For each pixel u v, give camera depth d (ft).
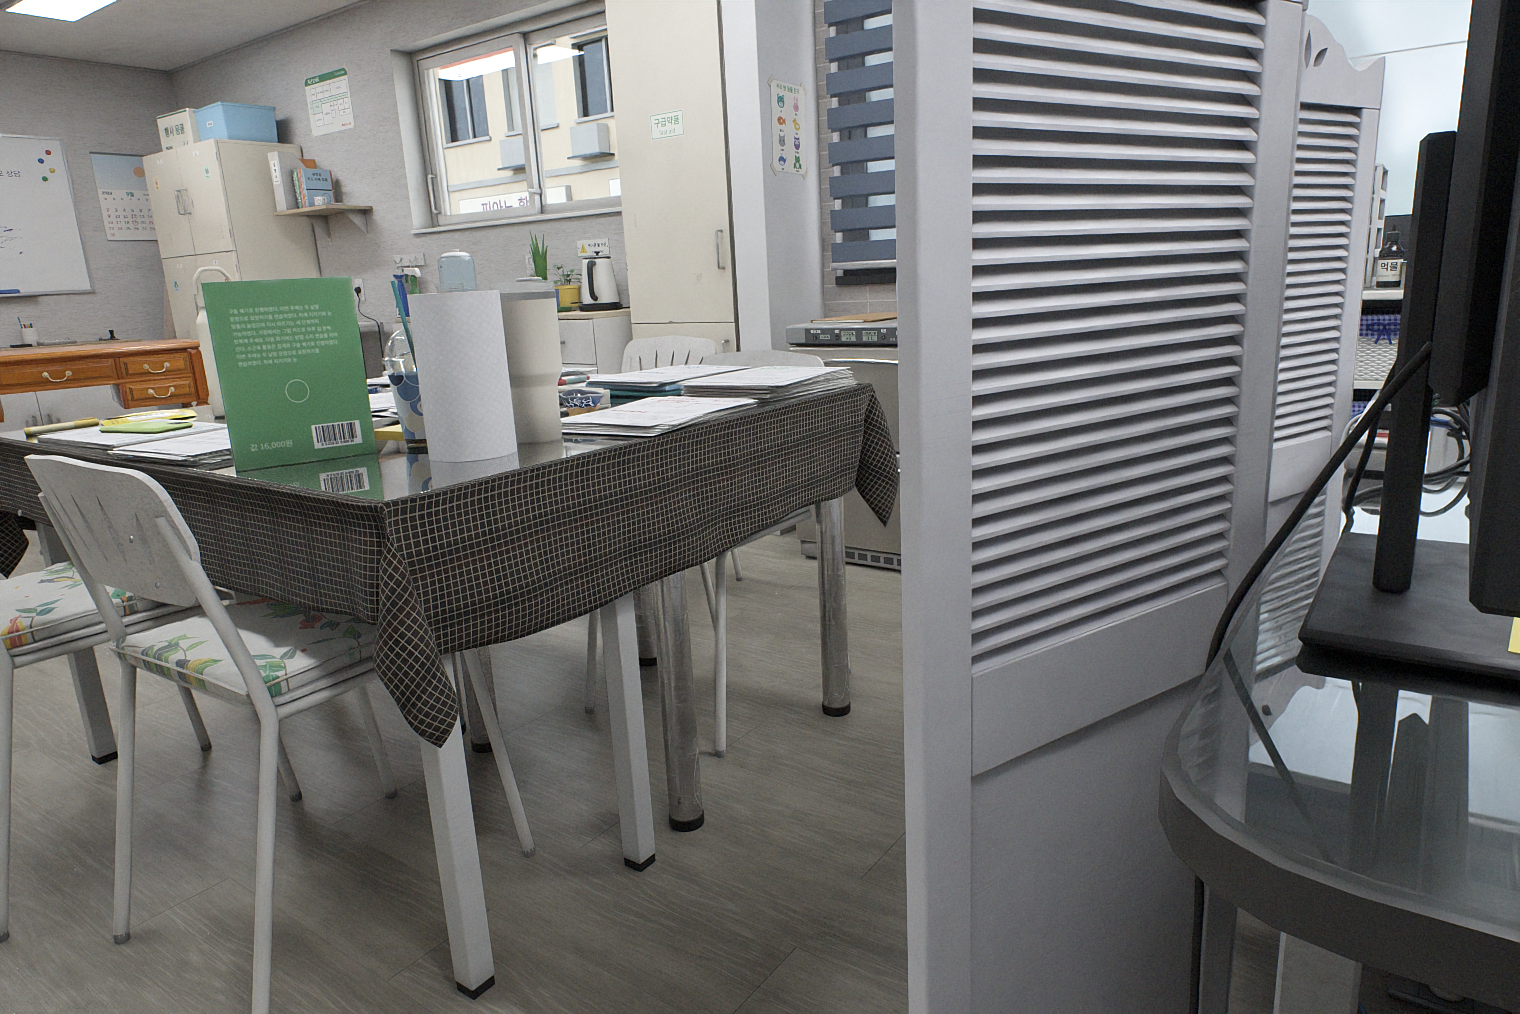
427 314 4.204
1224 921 3.048
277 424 4.443
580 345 12.274
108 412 18.429
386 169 16.511
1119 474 2.373
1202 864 1.343
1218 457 2.592
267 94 18.111
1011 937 2.473
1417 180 1.804
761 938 4.638
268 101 18.143
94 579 4.527
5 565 6.445
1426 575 2.073
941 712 2.143
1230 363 2.577
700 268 11.525
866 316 10.585
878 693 7.233
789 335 10.071
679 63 11.044
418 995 4.379
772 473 5.650
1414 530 1.932
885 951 4.506
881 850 5.287
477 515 3.941
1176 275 2.353
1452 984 1.123
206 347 6.346
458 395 4.280
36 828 5.955
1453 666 1.686
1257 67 2.389
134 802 6.206
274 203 17.516
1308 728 1.571
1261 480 2.717
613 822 5.695
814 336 9.888
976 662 2.212
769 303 11.024
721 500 5.267
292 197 17.138
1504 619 1.815
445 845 4.161
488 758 6.545
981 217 2.001
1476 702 1.630
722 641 6.308
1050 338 2.185
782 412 5.650
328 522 3.848
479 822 5.768
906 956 4.467
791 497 5.842
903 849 5.286
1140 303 2.349
